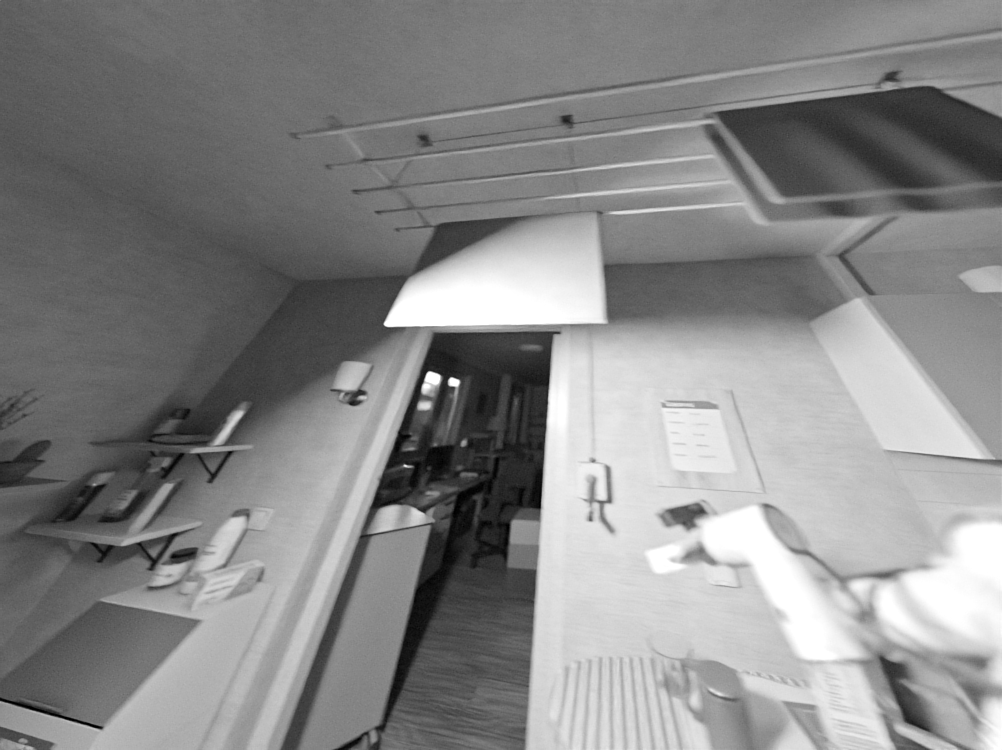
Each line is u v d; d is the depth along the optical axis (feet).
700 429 3.469
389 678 3.959
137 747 2.182
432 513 7.671
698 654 2.446
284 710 2.822
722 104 2.596
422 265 2.504
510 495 11.925
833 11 2.041
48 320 3.556
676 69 2.407
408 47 2.328
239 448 4.052
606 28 2.172
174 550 3.514
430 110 2.801
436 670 4.848
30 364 3.428
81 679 2.277
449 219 4.336
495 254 2.456
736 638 2.469
